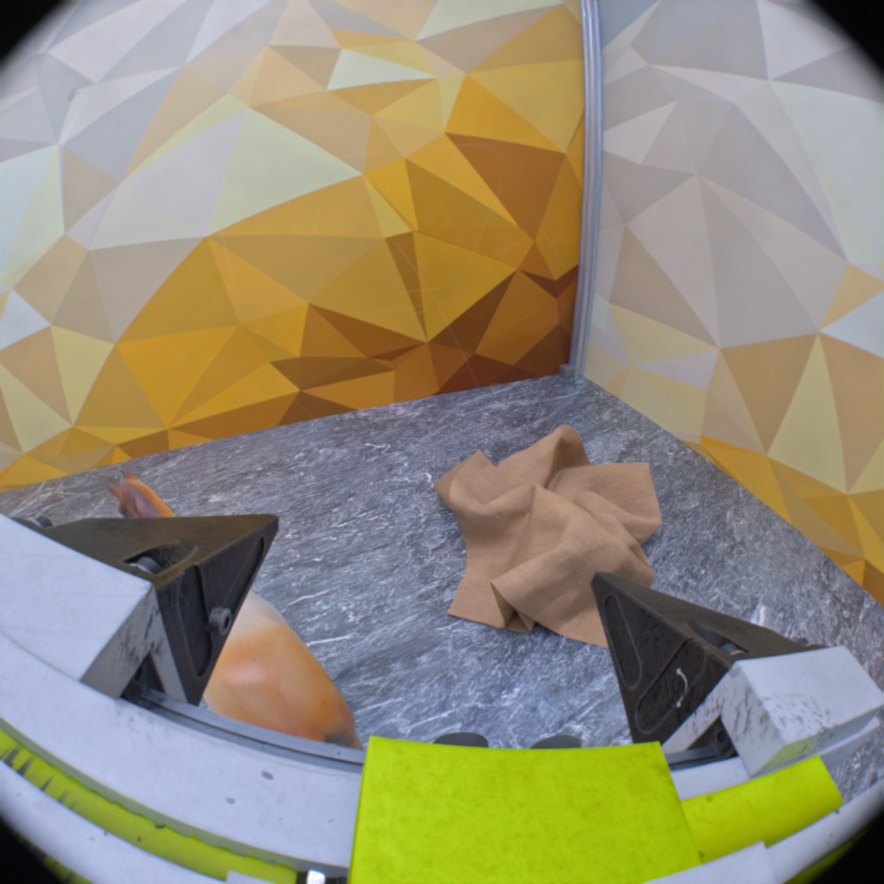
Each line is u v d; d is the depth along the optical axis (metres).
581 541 0.247
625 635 0.097
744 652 0.064
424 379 0.589
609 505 0.343
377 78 0.363
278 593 0.313
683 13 0.253
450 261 0.515
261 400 0.516
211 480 0.441
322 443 0.504
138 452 0.479
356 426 0.538
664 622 0.081
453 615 0.295
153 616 0.050
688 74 0.299
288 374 0.513
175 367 0.450
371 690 0.245
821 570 0.288
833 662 0.054
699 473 0.434
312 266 0.458
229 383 0.488
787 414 0.337
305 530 0.376
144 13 0.213
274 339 0.484
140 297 0.393
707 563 0.321
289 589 0.317
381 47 0.341
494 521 0.314
